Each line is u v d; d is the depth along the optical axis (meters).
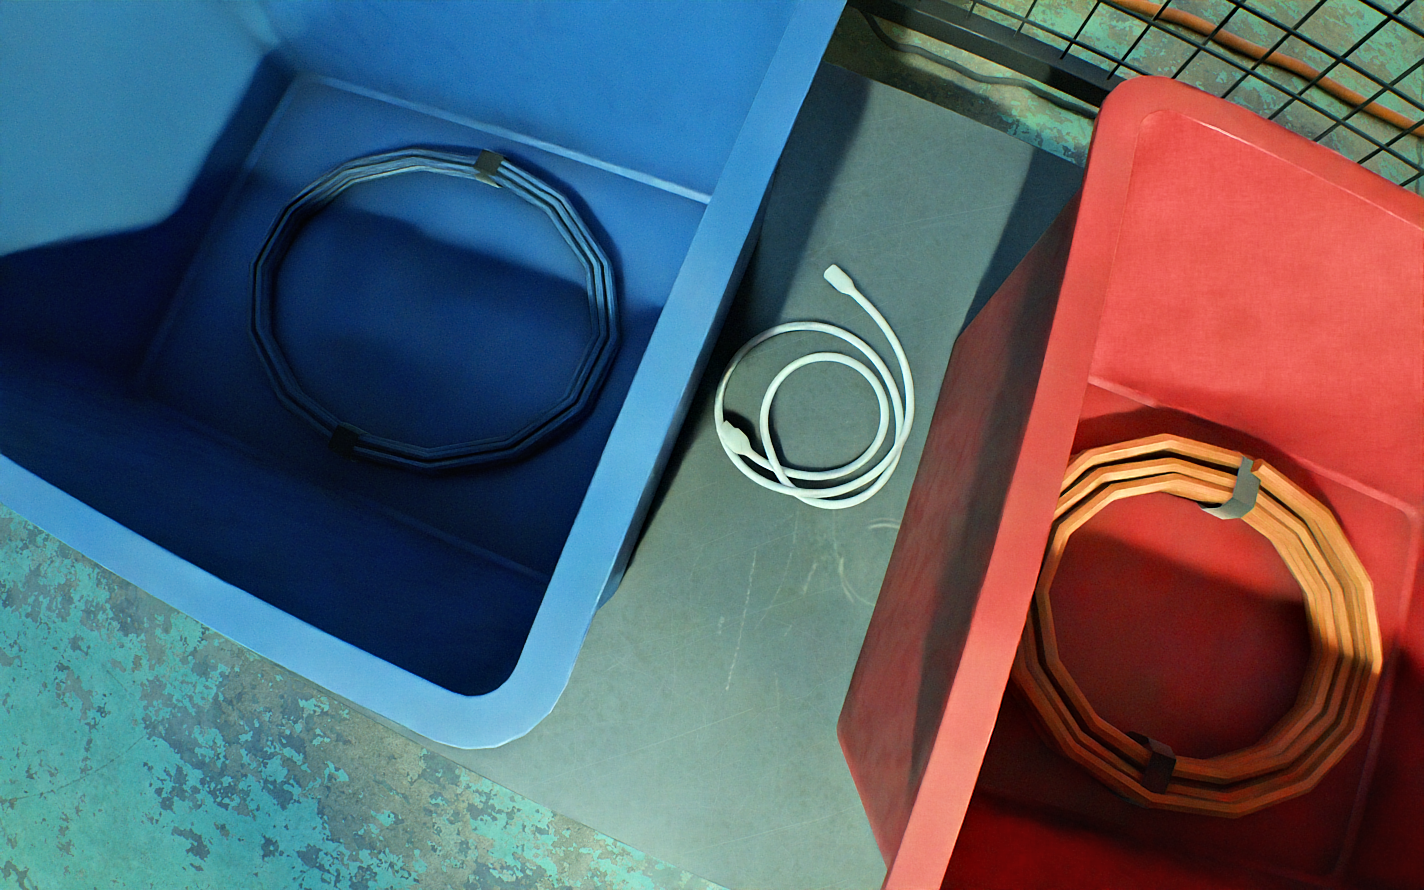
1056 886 0.290
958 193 0.487
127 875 0.558
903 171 0.489
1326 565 0.405
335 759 0.579
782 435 0.460
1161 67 0.685
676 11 0.322
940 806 0.198
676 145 0.434
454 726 0.202
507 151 0.489
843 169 0.489
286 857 0.564
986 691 0.203
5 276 0.341
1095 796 0.418
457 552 0.427
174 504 0.263
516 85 0.430
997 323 0.357
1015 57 0.565
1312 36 0.697
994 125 0.671
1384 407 0.349
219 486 0.328
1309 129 0.675
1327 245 0.261
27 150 0.327
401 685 0.204
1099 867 0.333
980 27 0.560
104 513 0.214
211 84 0.430
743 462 0.450
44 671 0.588
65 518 0.212
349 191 0.485
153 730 0.581
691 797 0.424
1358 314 0.291
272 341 0.455
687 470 0.456
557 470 0.452
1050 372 0.218
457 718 0.203
